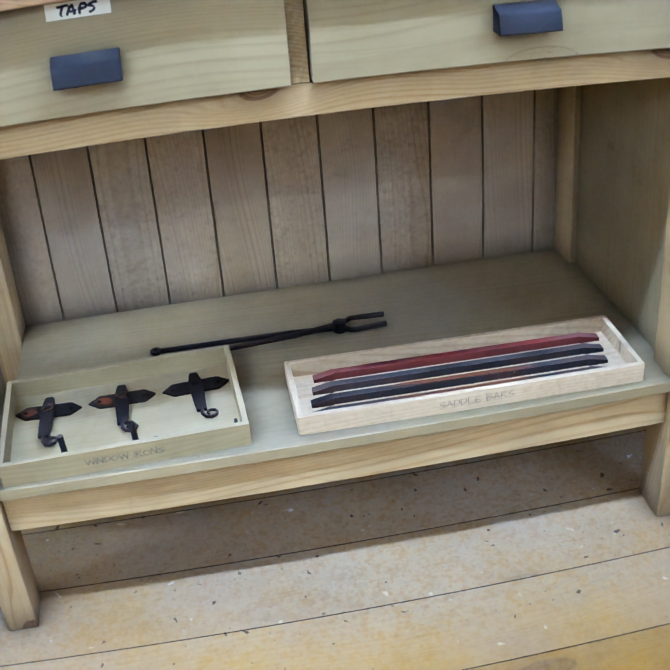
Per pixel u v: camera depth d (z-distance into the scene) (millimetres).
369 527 1568
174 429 1393
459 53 1121
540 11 1091
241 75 1093
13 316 1630
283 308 1690
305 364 1482
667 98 1314
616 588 1402
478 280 1724
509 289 1687
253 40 1077
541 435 1424
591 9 1120
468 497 1611
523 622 1363
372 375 1453
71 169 1608
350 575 1477
